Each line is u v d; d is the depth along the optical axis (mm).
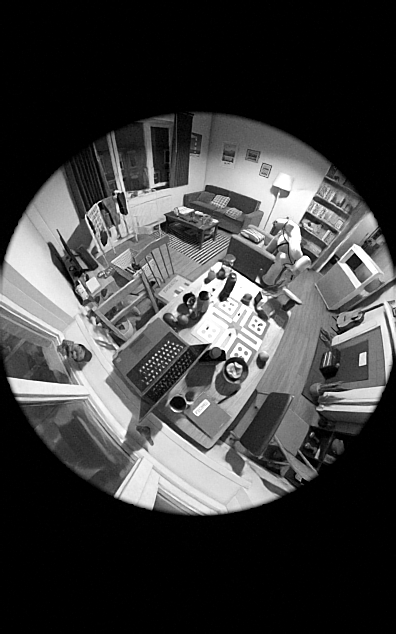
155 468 373
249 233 1712
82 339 671
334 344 1554
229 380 665
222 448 856
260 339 822
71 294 1054
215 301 936
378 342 838
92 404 467
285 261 878
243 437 609
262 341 820
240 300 959
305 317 1863
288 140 1153
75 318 728
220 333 823
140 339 623
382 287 1253
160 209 2462
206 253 2329
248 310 920
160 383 464
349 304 1817
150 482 288
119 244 2367
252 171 1969
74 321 718
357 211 1125
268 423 563
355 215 1284
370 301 1449
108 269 1360
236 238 1674
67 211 1218
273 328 871
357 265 3499
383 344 750
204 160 2225
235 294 981
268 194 2158
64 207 1148
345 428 826
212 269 950
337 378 1170
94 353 646
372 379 717
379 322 904
